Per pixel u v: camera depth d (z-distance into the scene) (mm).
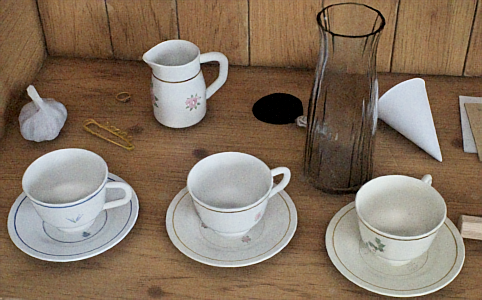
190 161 915
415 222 795
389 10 978
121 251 810
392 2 970
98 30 1052
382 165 901
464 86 1014
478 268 780
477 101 985
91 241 808
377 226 799
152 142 943
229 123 967
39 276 787
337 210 847
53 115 929
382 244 739
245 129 957
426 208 782
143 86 1031
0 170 911
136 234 828
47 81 1046
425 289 741
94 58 1085
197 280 778
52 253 790
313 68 1050
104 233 816
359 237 809
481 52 1001
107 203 816
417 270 773
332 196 864
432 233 727
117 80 1043
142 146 938
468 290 760
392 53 1021
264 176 805
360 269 768
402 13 978
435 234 741
